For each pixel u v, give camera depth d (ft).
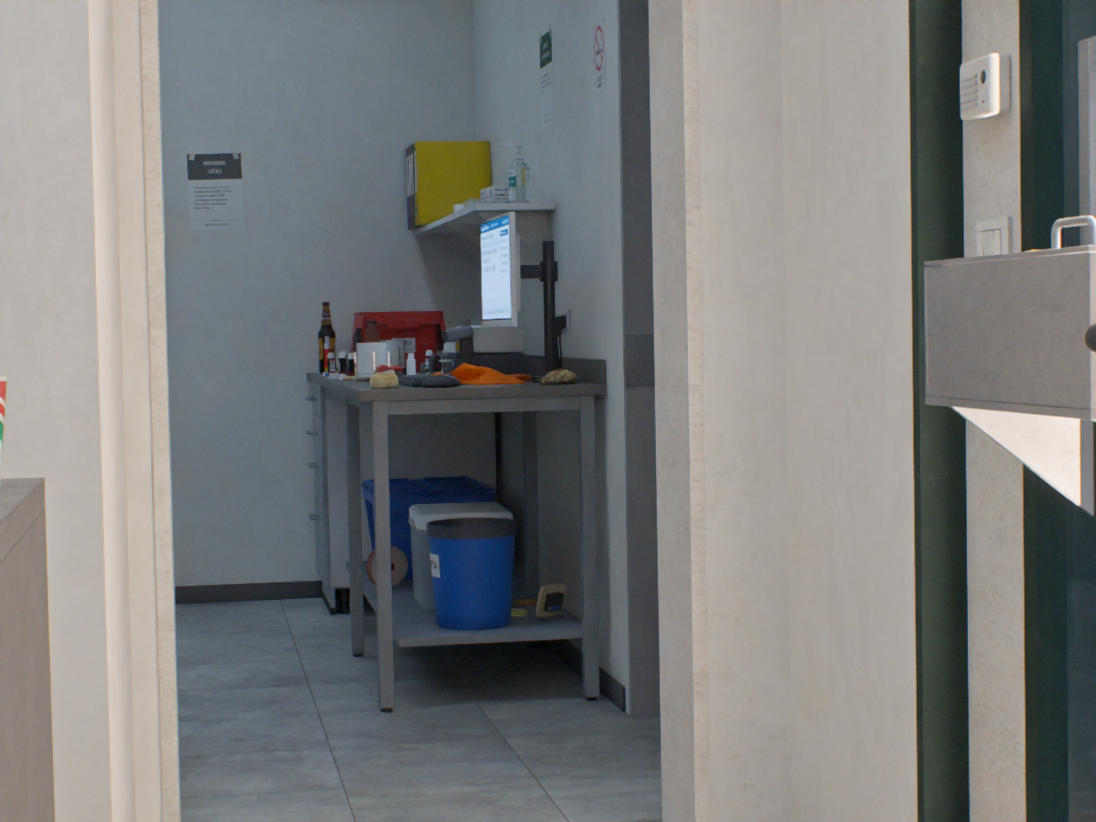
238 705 18.190
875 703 11.054
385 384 17.840
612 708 17.705
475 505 20.287
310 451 25.320
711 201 12.414
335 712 17.766
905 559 10.526
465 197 24.224
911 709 10.498
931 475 10.222
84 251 8.662
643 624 17.216
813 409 12.013
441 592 18.311
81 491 8.701
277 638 22.108
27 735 5.342
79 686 8.734
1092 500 8.805
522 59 21.935
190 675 19.830
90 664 8.738
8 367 8.623
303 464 25.311
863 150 11.004
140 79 11.743
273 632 22.554
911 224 10.235
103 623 8.742
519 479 22.906
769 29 12.438
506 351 20.253
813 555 12.090
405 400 17.646
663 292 13.005
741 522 12.534
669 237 12.804
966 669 10.301
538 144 21.088
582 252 18.899
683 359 12.527
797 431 12.342
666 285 12.919
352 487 20.643
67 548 8.700
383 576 17.656
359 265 25.340
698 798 12.542
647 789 14.598
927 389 8.744
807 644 12.257
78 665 8.729
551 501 20.895
